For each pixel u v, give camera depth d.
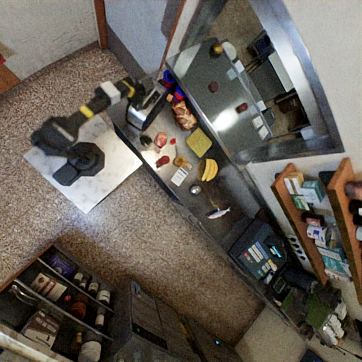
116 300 1.508
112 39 1.419
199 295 2.242
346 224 0.608
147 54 1.230
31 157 0.709
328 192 0.575
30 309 0.844
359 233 0.670
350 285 1.207
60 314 0.917
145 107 0.872
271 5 0.474
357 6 0.326
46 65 1.313
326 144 0.692
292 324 1.806
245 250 1.188
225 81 1.005
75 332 0.955
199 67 0.923
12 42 0.932
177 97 1.017
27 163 1.372
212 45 0.945
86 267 1.593
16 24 0.861
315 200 0.763
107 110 0.875
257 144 1.143
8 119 1.278
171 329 1.498
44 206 1.450
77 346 0.910
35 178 1.407
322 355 1.762
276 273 1.571
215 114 0.983
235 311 2.564
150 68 1.345
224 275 2.413
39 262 1.094
